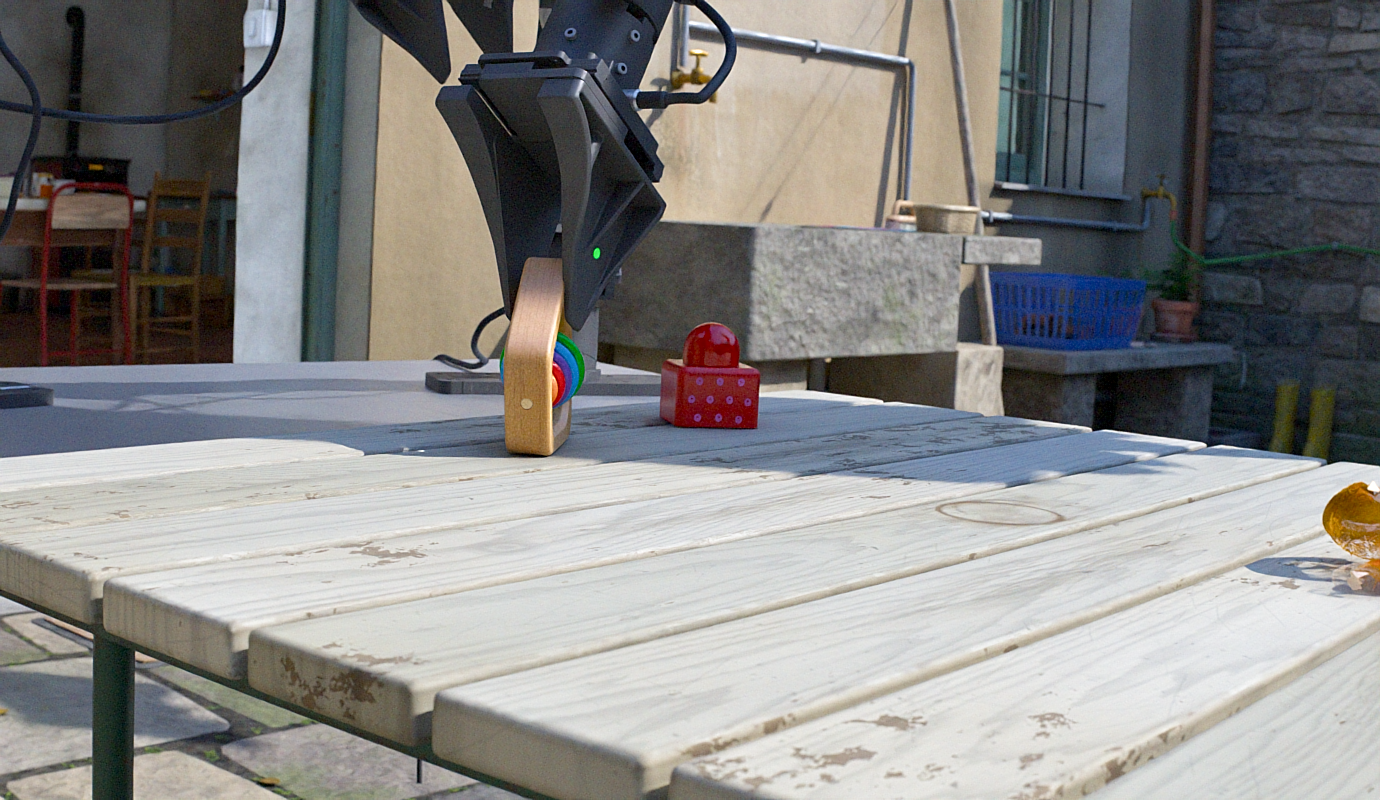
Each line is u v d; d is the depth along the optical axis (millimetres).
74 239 6578
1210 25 6281
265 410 1184
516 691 442
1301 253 6277
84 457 768
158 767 2458
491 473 789
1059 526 719
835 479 819
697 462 851
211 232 11379
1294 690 470
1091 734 424
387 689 449
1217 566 651
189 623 505
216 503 676
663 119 4411
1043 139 6331
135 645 612
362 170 3826
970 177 5049
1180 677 481
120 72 11432
